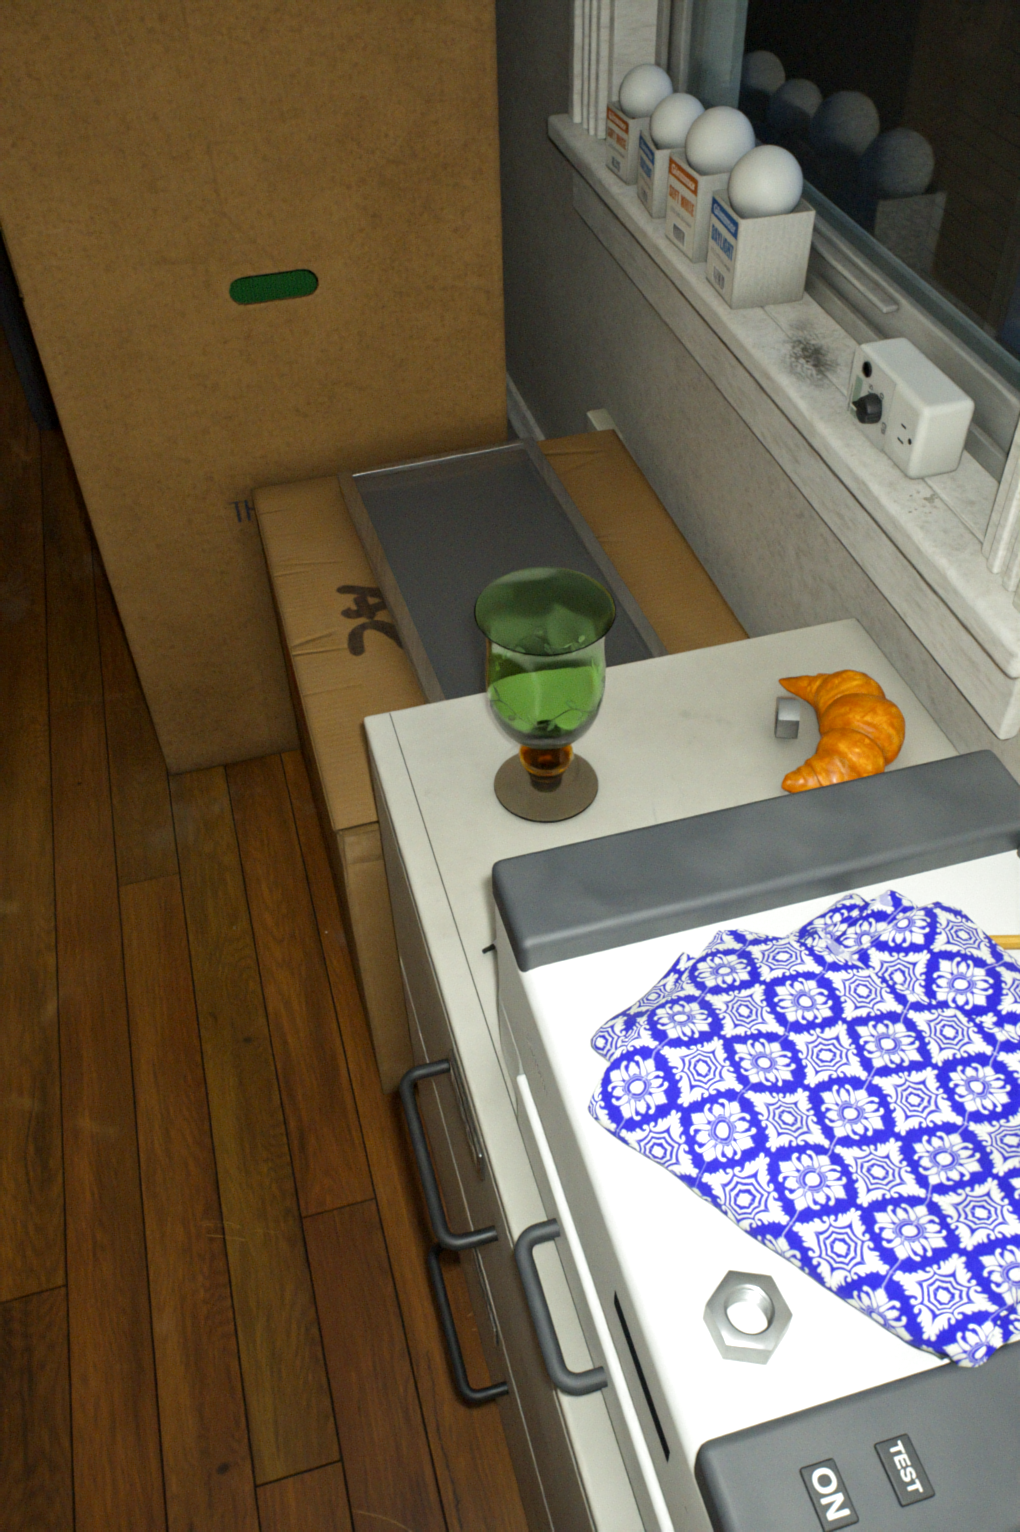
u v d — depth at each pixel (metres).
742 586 1.411
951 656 0.983
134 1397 1.249
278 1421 1.230
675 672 1.055
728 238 1.177
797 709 0.974
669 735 1.002
